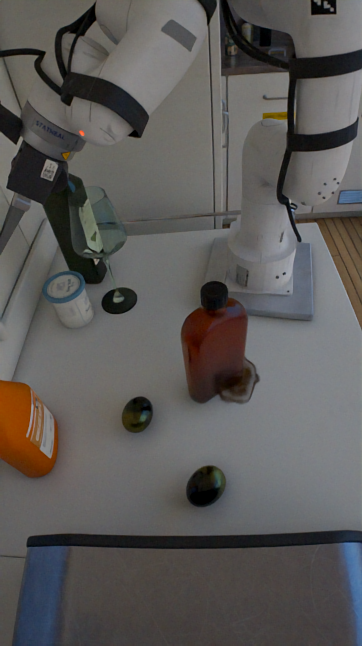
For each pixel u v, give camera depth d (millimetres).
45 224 786
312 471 465
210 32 597
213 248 754
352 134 374
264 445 495
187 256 772
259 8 330
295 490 453
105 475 491
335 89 328
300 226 800
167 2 279
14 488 490
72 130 363
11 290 655
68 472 498
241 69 1589
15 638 297
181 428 524
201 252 776
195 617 281
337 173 410
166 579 302
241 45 355
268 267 607
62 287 626
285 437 499
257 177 517
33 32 588
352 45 299
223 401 545
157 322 660
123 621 282
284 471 470
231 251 628
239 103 1722
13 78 650
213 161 798
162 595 293
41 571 325
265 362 582
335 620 268
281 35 1918
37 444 452
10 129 367
